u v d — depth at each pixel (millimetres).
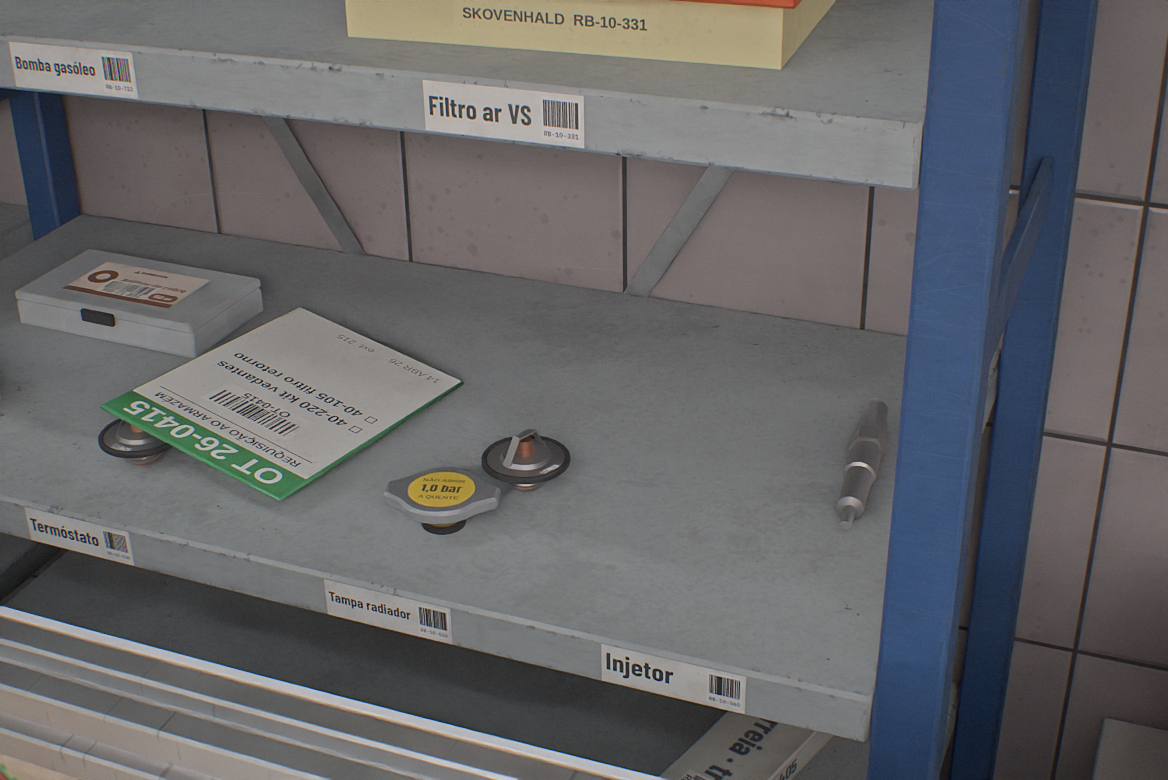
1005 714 1371
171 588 1506
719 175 1235
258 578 984
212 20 882
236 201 1441
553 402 1148
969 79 675
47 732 637
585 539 989
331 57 808
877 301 1243
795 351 1212
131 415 1053
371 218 1392
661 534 992
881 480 1043
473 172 1331
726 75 765
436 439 1104
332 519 1015
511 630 922
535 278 1355
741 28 769
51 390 1181
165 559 1010
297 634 1438
